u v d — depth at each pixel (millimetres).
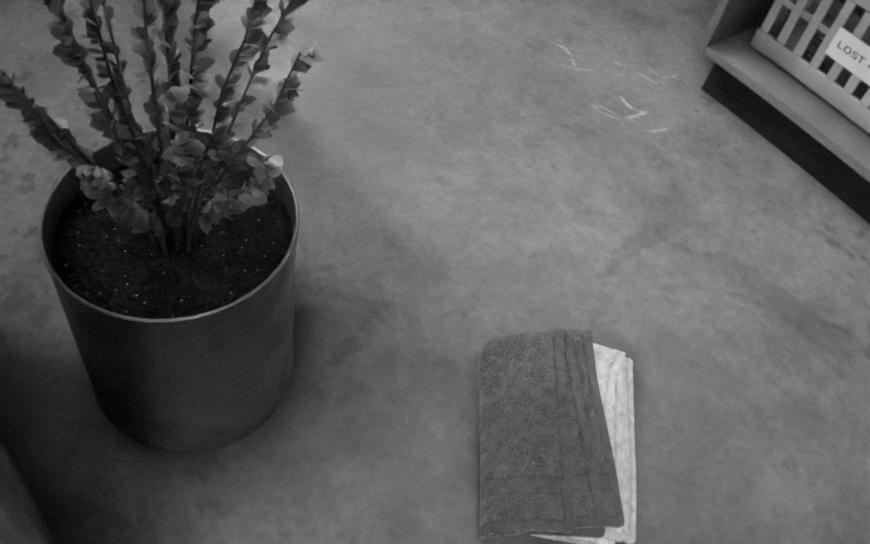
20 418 737
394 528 730
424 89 1169
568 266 981
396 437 793
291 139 1055
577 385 812
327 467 760
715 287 997
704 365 911
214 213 562
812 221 1118
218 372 646
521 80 1222
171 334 580
